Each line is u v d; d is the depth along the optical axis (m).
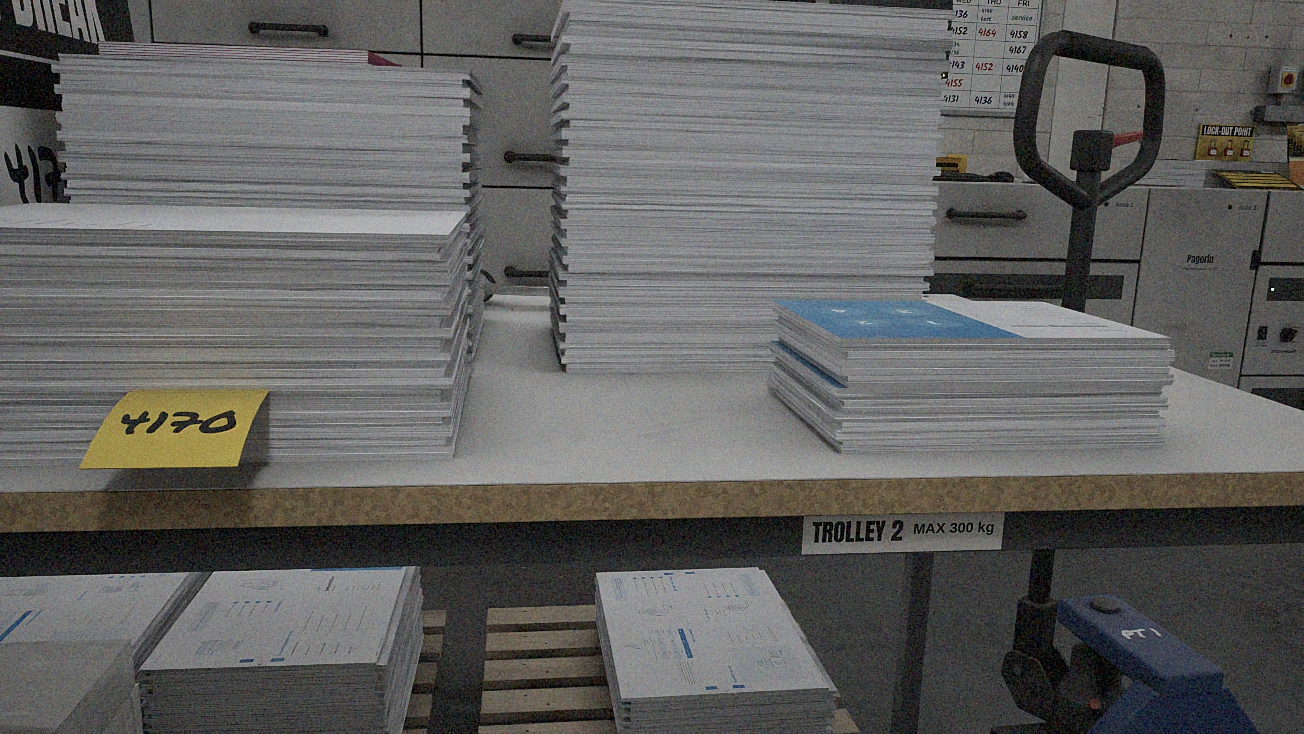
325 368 0.530
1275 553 2.772
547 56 2.474
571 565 2.555
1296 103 4.941
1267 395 2.964
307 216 0.627
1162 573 2.612
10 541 0.500
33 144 0.734
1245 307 2.892
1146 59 1.388
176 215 0.603
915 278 0.799
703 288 0.775
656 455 0.567
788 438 0.609
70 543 0.504
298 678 1.387
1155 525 0.585
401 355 0.534
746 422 0.644
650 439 0.599
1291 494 0.576
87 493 0.486
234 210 0.664
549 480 0.519
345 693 1.400
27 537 0.500
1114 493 0.561
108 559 0.508
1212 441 0.630
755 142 0.758
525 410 0.658
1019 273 2.778
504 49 2.457
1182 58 4.813
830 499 0.538
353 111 0.750
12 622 1.494
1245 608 2.417
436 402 0.542
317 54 0.787
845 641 2.193
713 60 0.739
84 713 1.013
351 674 1.395
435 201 0.771
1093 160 1.342
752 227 0.769
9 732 0.945
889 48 0.755
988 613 2.350
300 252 0.513
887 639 2.208
